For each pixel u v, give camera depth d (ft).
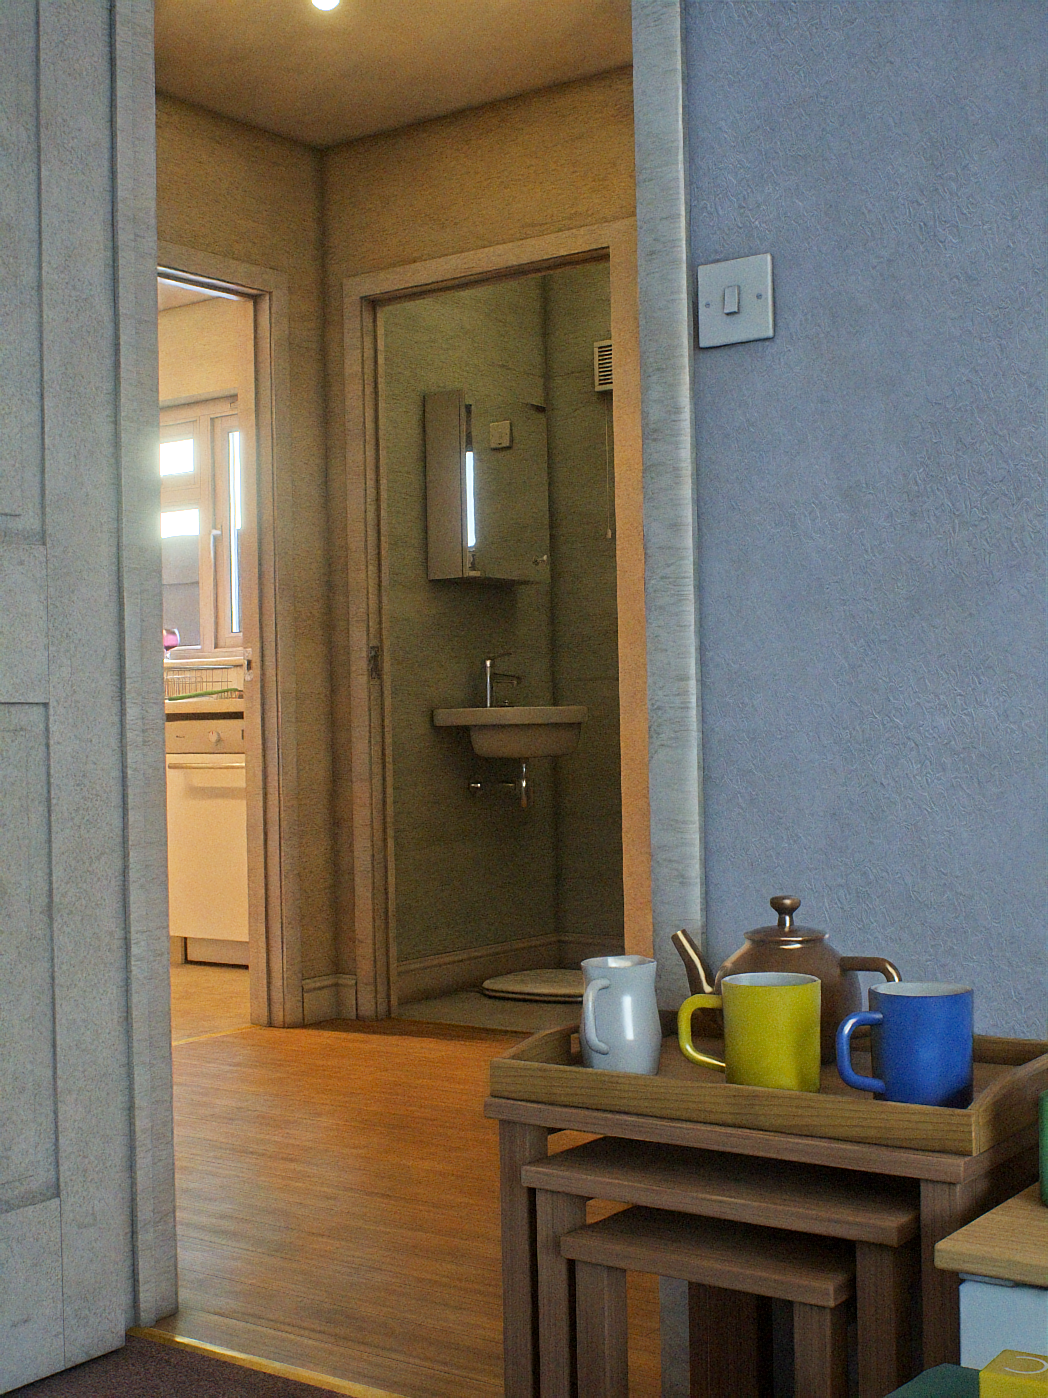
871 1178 4.796
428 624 17.958
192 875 20.228
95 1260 7.702
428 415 17.942
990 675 5.592
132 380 8.196
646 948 14.379
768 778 6.052
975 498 5.617
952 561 5.663
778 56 6.011
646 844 14.368
